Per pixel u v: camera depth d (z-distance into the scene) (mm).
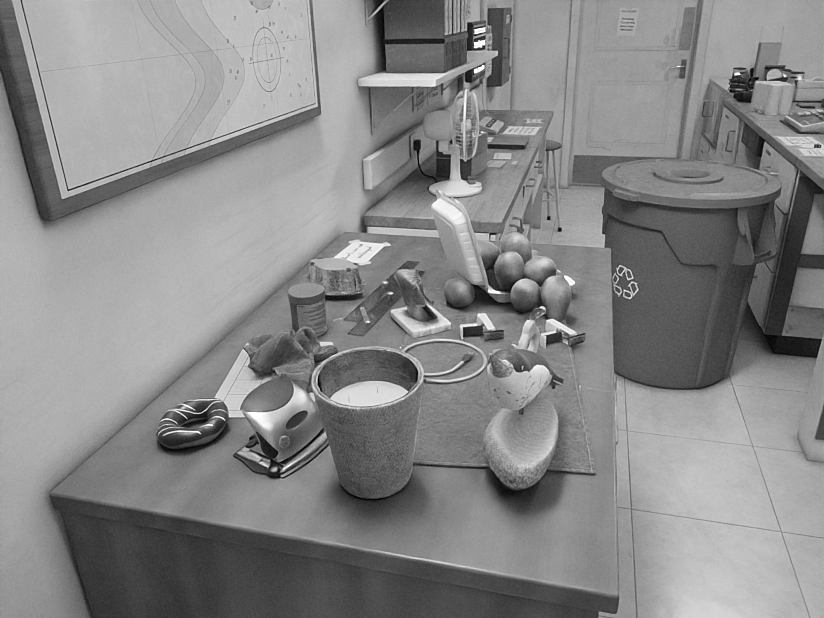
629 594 1853
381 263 1752
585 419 1069
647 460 2391
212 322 1351
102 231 1021
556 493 916
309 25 1627
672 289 2622
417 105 2752
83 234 983
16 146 855
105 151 981
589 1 5376
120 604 1023
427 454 995
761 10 5016
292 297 1327
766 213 2520
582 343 1317
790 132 3216
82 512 938
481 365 1236
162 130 1107
